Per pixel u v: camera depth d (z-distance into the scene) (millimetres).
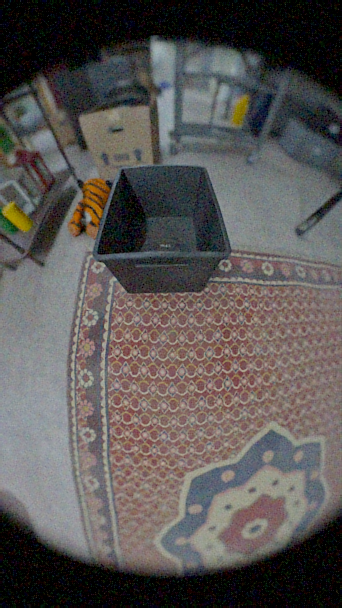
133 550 215
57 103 999
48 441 354
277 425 381
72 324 470
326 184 865
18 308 488
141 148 527
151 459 356
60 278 525
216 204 316
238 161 811
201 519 276
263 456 350
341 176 821
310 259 568
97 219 530
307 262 561
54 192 524
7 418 360
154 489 320
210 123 765
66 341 460
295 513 248
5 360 426
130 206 507
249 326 477
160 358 448
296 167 891
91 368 433
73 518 255
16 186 348
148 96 448
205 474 339
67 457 343
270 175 781
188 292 503
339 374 420
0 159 507
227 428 386
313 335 468
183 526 266
